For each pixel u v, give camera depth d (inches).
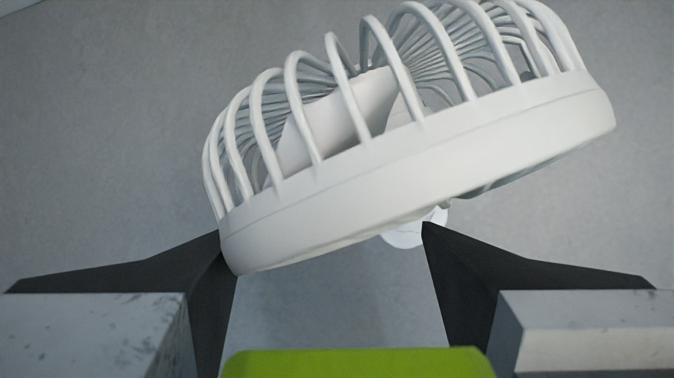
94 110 12.54
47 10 12.97
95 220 12.34
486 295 3.49
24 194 12.73
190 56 12.18
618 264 10.21
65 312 2.88
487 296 3.47
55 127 12.70
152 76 12.32
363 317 11.04
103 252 12.24
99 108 12.52
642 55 10.39
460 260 4.13
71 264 12.37
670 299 3.20
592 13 10.62
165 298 3.04
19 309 2.89
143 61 12.39
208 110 12.00
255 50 11.89
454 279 4.31
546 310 3.04
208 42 12.12
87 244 12.33
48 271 12.47
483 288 3.55
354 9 11.53
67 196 12.51
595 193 10.38
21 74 12.98
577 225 10.40
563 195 10.48
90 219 12.36
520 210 10.61
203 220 11.84
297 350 2.02
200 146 11.98
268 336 11.39
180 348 3.02
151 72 12.33
